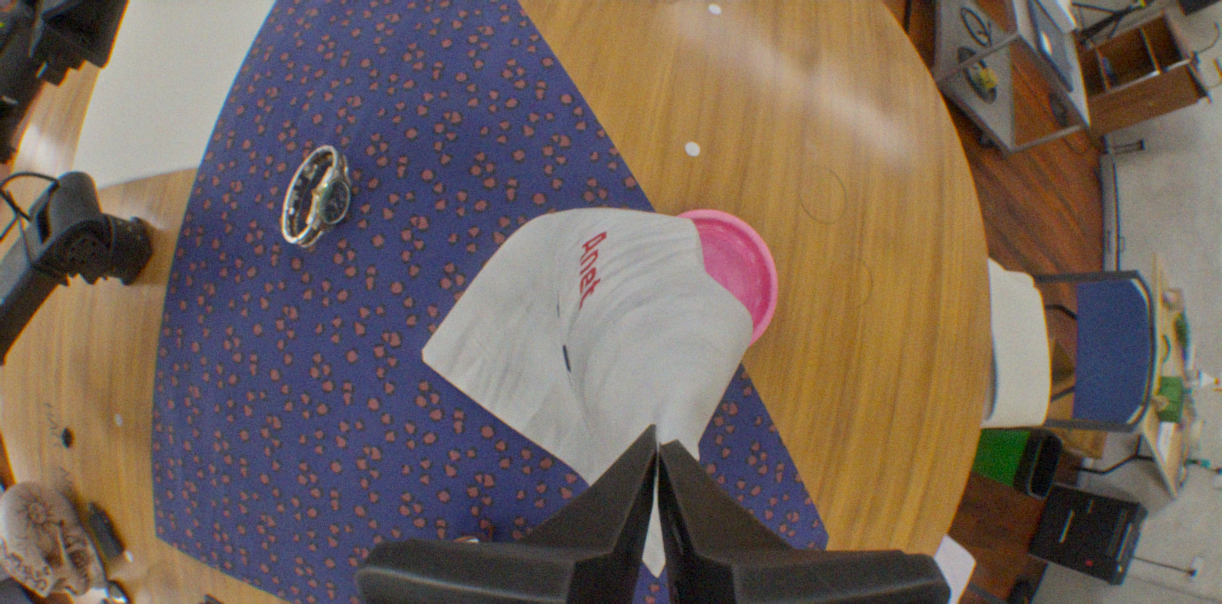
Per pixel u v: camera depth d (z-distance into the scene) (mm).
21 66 72
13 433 237
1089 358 701
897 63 452
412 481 345
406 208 355
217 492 309
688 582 69
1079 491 1290
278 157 336
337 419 337
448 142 364
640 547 94
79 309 285
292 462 327
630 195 388
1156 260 682
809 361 409
